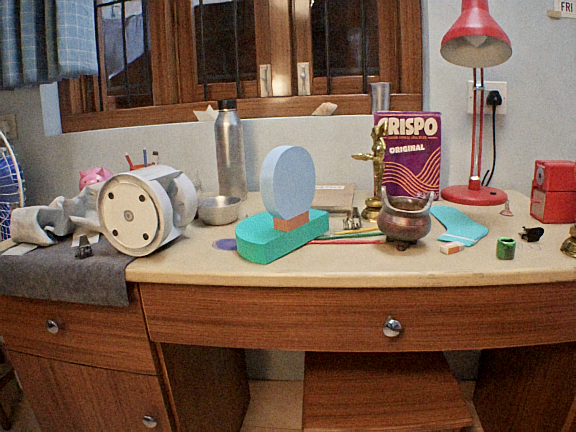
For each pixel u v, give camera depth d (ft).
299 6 3.687
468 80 3.214
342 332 1.967
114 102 4.490
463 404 2.201
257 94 3.978
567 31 2.961
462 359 3.956
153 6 3.612
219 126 3.095
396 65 3.699
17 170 2.866
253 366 4.260
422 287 1.852
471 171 3.068
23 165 3.936
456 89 3.248
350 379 2.551
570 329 1.825
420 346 1.942
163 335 2.104
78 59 3.156
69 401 2.392
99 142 3.754
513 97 3.198
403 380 2.496
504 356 3.246
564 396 2.134
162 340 2.115
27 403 3.988
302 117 3.491
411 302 1.880
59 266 2.001
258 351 4.195
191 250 2.195
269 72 3.895
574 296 1.774
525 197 3.053
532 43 3.042
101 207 2.101
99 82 3.951
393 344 1.955
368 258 1.984
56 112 3.982
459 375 4.016
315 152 3.545
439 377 2.486
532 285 1.785
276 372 4.247
